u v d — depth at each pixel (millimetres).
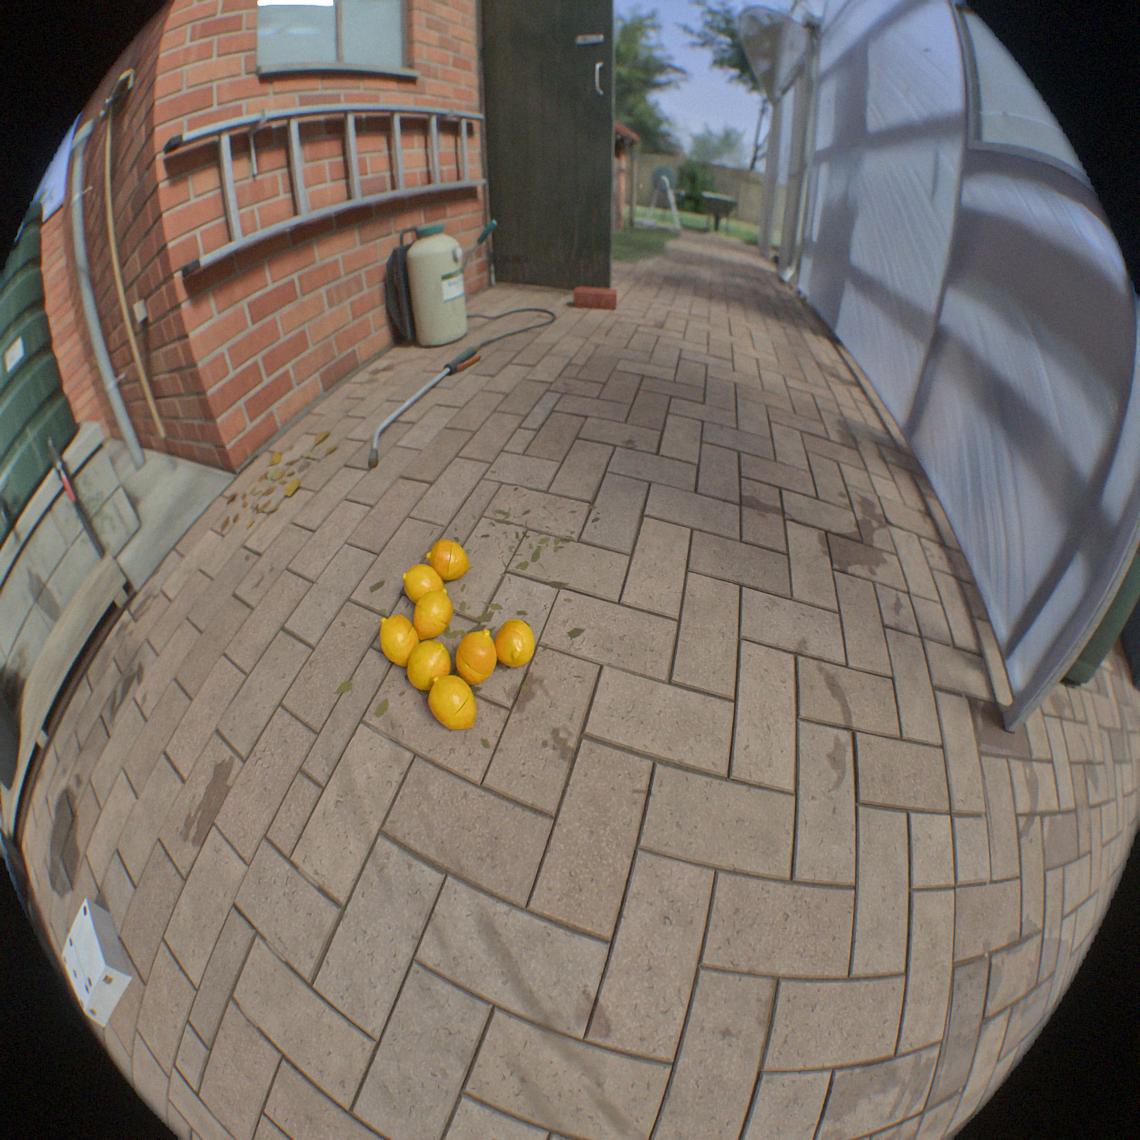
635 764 522
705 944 367
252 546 814
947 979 234
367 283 1395
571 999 335
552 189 1794
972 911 281
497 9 1212
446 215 1728
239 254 811
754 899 392
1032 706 388
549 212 1884
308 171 923
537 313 1846
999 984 168
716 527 825
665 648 640
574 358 1424
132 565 783
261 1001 272
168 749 471
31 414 371
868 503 888
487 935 382
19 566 372
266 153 737
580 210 1794
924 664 576
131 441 1130
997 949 215
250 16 356
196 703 540
